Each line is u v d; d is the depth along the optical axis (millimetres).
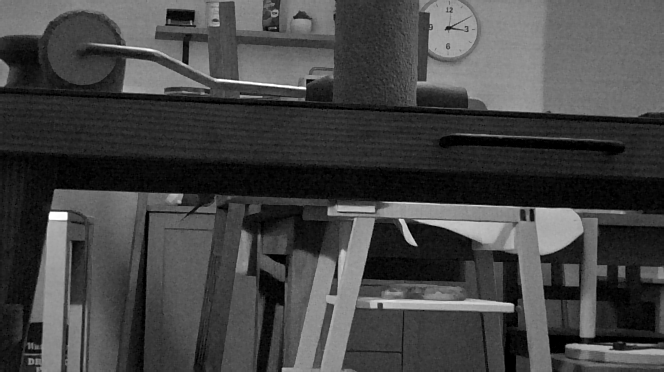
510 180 1578
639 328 4237
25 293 1461
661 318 5173
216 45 3673
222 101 990
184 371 5125
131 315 5002
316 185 1545
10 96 969
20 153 970
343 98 1041
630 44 5869
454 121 1014
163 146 983
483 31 5778
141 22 5575
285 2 5663
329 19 5687
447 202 1567
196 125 987
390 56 1036
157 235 5124
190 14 5483
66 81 1011
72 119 974
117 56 999
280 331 3798
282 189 1540
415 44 1054
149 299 5109
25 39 1303
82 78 1009
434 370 5260
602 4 5858
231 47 3306
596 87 5839
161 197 5557
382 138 1006
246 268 3977
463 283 5291
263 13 5540
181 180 1524
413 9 1049
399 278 4043
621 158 1031
